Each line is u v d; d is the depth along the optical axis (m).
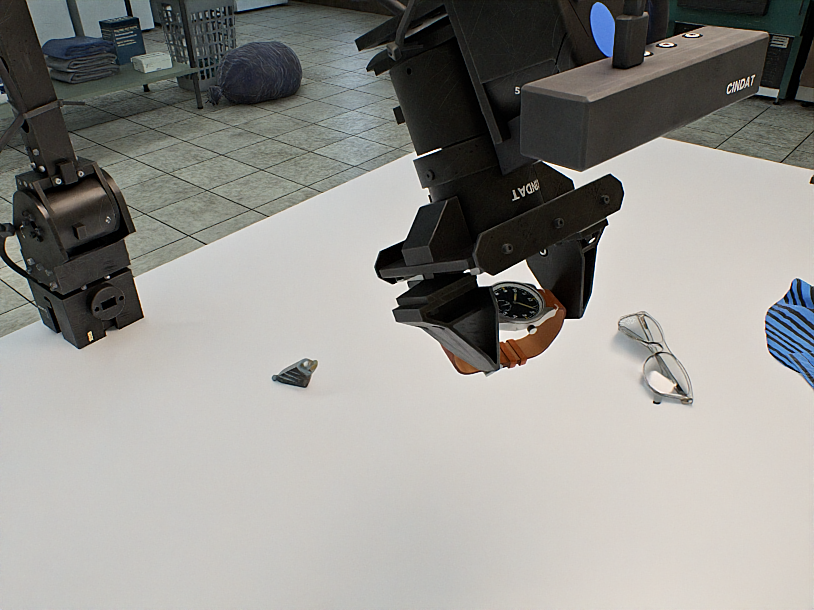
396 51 0.322
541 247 0.331
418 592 0.509
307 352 0.759
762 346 0.762
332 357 0.751
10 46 0.611
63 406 0.686
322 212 1.060
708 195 1.103
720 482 0.597
